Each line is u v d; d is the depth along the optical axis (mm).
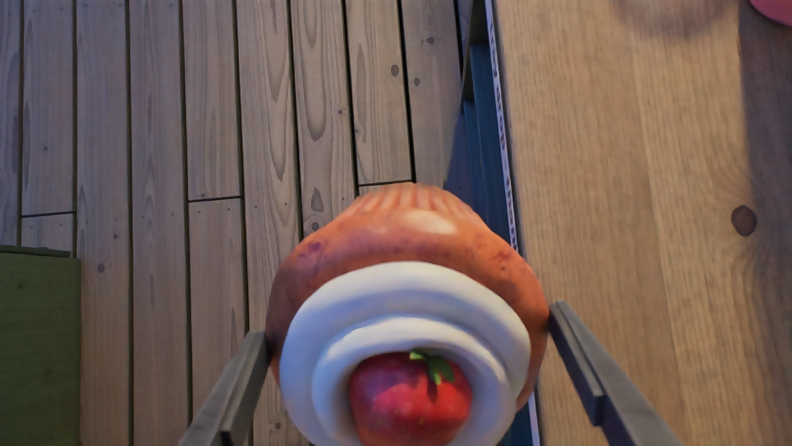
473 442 119
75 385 1283
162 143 1368
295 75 1367
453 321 113
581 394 108
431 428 104
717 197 320
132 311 1333
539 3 345
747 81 328
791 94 325
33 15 1443
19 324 1133
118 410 1286
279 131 1350
